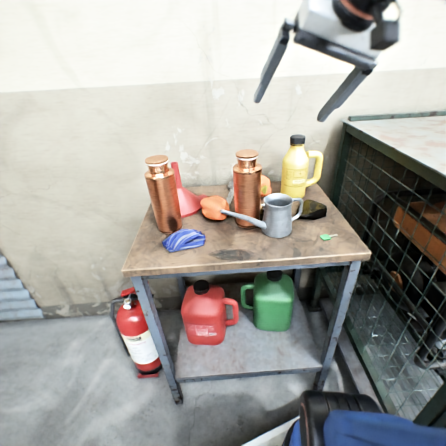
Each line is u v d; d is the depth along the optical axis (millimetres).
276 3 776
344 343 1202
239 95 907
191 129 961
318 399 500
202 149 1003
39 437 1022
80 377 1208
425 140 690
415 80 910
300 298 1507
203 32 805
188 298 1022
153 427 1033
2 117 905
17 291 1356
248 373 988
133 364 1248
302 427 508
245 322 1165
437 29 832
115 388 1161
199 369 1001
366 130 796
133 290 984
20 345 1359
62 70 839
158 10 770
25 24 772
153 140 975
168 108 918
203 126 957
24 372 1240
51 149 973
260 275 1115
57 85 862
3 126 921
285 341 1081
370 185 1127
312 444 449
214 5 771
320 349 1268
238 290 1323
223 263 663
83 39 799
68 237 1192
